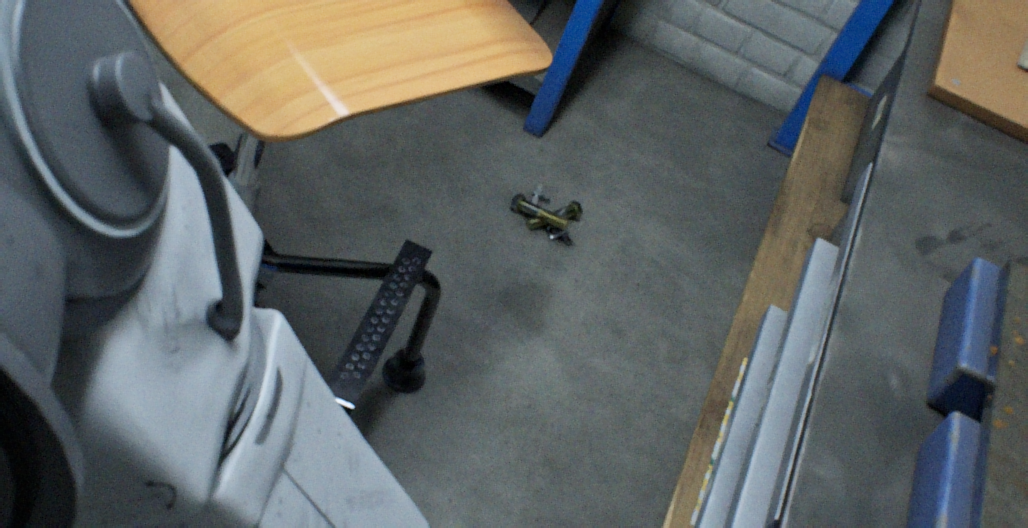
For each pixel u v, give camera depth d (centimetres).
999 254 114.2
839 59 255.1
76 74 27.6
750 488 106.5
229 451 35.0
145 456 30.5
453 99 248.8
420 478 187.1
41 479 25.3
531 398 203.9
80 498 25.2
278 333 37.6
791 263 214.5
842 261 113.5
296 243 210.5
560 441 199.9
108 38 29.1
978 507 83.9
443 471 189.2
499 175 238.0
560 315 218.4
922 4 141.3
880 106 239.2
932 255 111.1
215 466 33.1
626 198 245.1
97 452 30.4
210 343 33.6
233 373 34.4
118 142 28.7
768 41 271.7
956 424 90.1
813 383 96.9
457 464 190.8
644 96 269.5
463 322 210.3
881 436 94.2
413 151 234.9
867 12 247.6
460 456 192.0
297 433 38.2
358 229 217.1
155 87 30.9
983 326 98.3
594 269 228.9
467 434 195.1
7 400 23.4
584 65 270.3
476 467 191.5
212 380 33.5
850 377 97.5
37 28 26.7
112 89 27.7
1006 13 142.1
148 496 31.5
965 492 85.8
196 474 32.1
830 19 264.0
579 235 233.7
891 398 97.3
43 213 26.4
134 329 30.7
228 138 222.0
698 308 230.6
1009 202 120.3
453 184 232.3
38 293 24.7
